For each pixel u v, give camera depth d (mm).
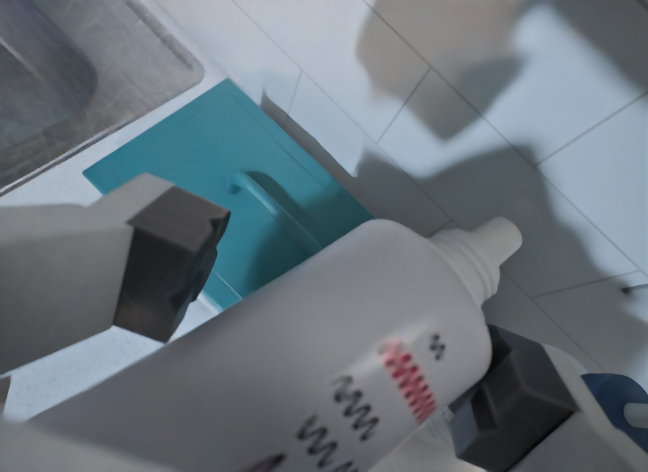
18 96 565
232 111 348
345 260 58
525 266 338
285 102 426
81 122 400
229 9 391
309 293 56
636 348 314
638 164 228
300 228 295
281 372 50
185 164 320
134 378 55
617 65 205
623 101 213
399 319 52
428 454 388
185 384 52
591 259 289
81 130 398
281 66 392
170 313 55
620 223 257
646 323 293
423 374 52
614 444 52
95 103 411
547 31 217
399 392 51
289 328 53
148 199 55
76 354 336
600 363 352
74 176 383
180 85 443
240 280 301
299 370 50
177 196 59
